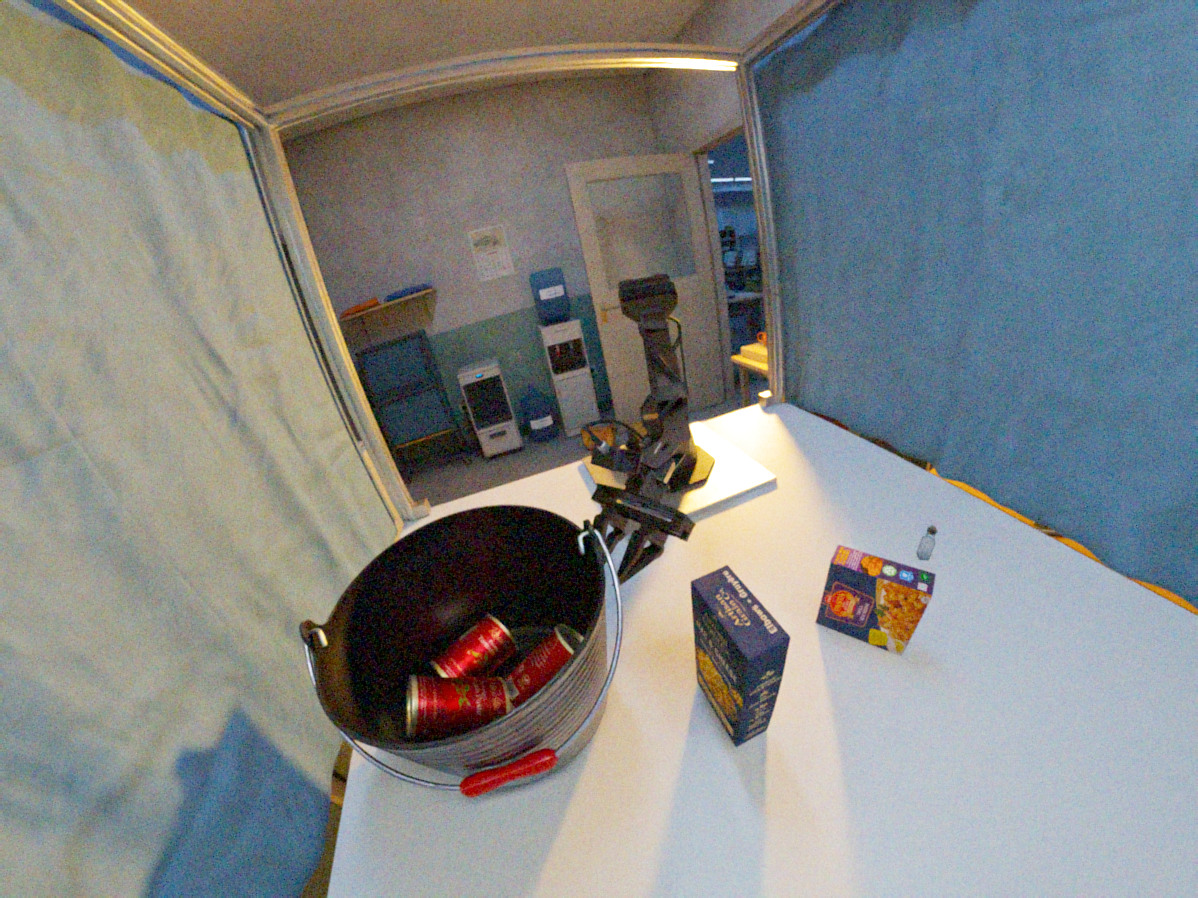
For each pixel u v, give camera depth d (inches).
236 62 44.57
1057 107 11.38
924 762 11.04
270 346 20.94
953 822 8.91
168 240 12.78
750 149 32.36
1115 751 8.29
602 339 108.69
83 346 8.57
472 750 9.68
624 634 21.39
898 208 23.18
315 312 26.94
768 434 38.88
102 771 5.89
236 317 18.15
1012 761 9.70
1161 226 9.69
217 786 8.79
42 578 6.27
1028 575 16.32
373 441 32.85
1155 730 8.12
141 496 10.09
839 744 12.94
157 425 11.40
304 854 10.52
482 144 94.91
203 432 14.45
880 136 21.45
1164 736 7.82
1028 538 18.41
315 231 90.24
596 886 10.17
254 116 18.14
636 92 99.09
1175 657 9.61
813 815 10.82
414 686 13.81
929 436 27.62
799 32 22.04
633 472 17.18
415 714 12.97
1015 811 8.36
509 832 12.29
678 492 32.39
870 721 13.33
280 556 18.06
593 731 15.50
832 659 16.67
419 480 121.18
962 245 19.69
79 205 8.59
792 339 41.84
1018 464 19.74
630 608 23.09
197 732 9.14
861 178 24.51
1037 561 16.81
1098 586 13.91
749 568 23.84
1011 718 10.99
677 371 20.58
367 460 59.46
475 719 14.20
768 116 30.55
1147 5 6.99
